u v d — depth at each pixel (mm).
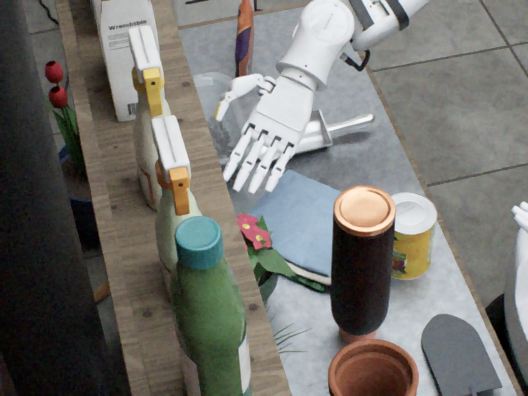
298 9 1952
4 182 882
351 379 1381
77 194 2598
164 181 1041
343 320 1420
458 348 1450
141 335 1136
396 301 1519
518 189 2793
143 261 1201
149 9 1231
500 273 2616
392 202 1304
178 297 942
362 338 1459
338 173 1684
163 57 1424
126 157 1307
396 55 3154
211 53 1882
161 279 1183
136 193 1268
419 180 1670
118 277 1137
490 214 2741
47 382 1101
